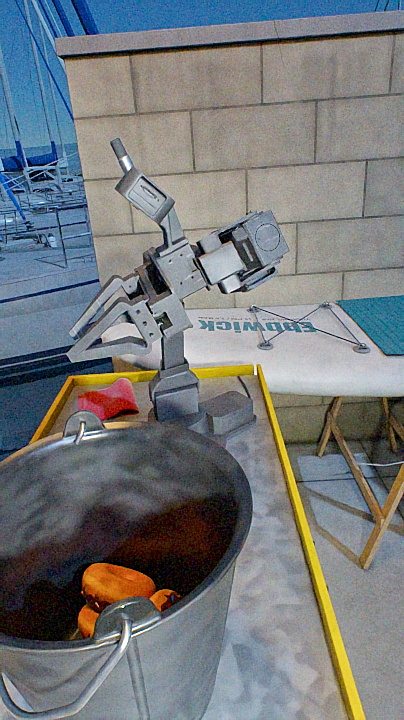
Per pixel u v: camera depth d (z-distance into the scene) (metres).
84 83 1.839
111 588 0.540
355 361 1.481
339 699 0.520
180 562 0.623
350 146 1.936
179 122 1.897
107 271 2.146
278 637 0.591
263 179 1.987
